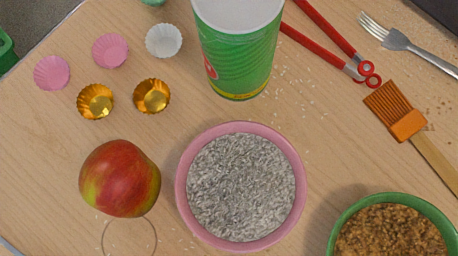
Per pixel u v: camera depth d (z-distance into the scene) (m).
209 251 0.459
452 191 0.454
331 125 0.478
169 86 0.493
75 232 0.468
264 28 0.317
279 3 0.317
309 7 0.478
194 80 0.493
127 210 0.412
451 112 0.475
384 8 0.499
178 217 0.466
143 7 0.512
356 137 0.474
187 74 0.495
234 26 0.316
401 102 0.470
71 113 0.492
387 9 0.499
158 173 0.437
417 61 0.487
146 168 0.420
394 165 0.467
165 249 0.461
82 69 0.501
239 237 0.422
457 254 0.402
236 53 0.349
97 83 0.497
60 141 0.487
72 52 0.505
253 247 0.407
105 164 0.407
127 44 0.485
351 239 0.418
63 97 0.496
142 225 0.466
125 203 0.407
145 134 0.484
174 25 0.506
